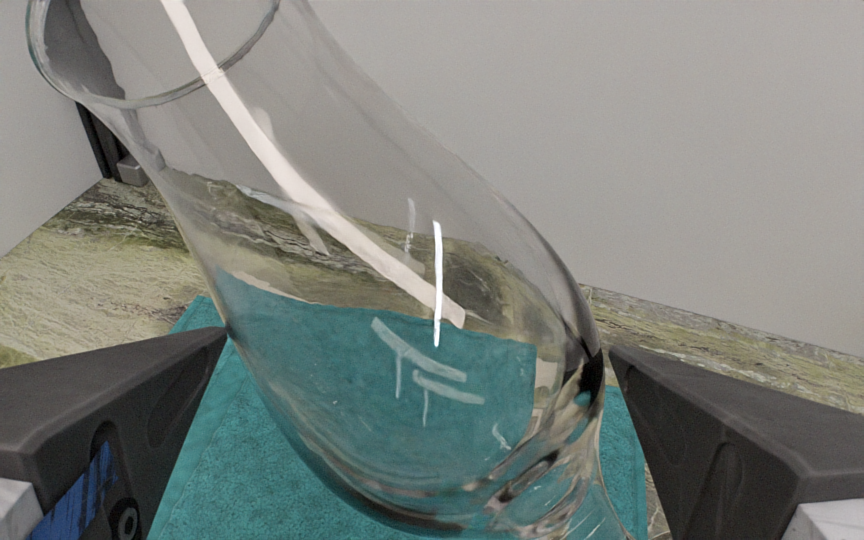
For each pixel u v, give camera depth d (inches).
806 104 13.64
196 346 3.59
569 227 18.76
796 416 2.73
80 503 2.15
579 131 16.22
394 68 16.52
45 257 18.52
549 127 16.42
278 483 13.31
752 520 2.39
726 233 17.12
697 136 15.24
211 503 12.69
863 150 13.91
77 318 16.63
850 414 2.77
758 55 13.22
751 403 2.95
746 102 14.14
